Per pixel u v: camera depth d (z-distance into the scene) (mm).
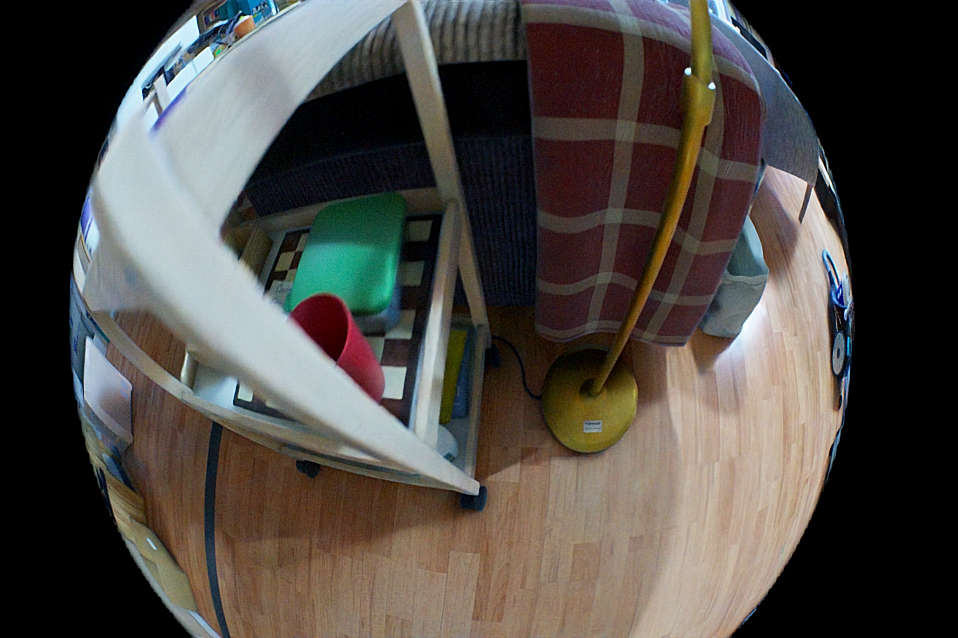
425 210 433
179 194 54
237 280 83
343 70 306
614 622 452
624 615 455
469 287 551
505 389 751
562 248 474
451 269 373
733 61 167
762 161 592
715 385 644
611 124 311
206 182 66
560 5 224
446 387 604
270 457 757
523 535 604
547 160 369
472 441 553
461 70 315
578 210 411
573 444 647
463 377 620
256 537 653
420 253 397
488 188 508
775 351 618
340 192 534
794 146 411
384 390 331
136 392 978
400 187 522
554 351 769
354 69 306
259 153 88
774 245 760
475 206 542
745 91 178
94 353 606
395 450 209
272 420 341
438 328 327
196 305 66
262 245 447
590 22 222
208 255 70
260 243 442
